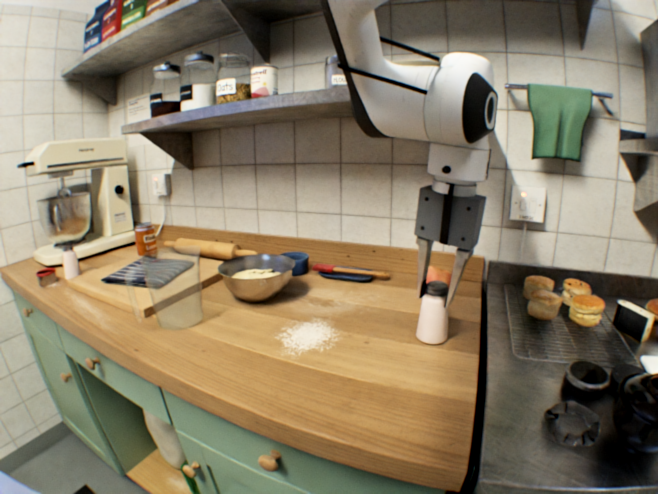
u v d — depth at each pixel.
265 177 1.060
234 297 0.777
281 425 0.397
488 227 0.825
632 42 0.540
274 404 0.427
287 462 0.470
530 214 0.743
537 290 0.617
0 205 0.925
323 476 0.446
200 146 1.141
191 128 0.994
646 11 0.488
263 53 0.916
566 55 0.632
